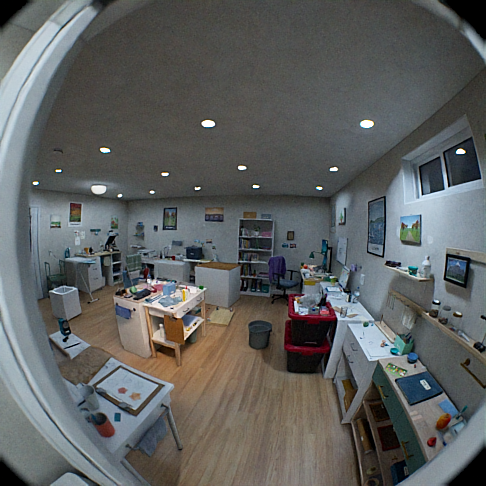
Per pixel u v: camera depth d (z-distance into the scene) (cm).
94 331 226.5
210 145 181.0
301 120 122.9
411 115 76.1
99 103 86.4
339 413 113.6
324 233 434.2
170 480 53.2
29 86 9.5
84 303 313.1
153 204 539.5
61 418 14.4
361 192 226.2
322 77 72.3
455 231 64.1
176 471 62.4
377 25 26.1
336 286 274.0
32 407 13.3
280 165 236.2
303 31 43.7
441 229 77.7
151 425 61.6
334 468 58.0
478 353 26.1
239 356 218.9
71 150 145.3
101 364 85.0
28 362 13.3
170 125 135.2
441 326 59.5
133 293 194.3
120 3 11.4
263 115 121.9
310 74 72.0
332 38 43.5
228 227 489.1
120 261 476.0
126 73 66.4
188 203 511.4
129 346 199.8
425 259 88.3
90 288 368.8
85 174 237.6
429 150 87.3
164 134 150.5
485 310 33.4
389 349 101.7
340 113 103.3
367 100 80.5
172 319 183.5
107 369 82.8
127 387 73.1
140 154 193.0
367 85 67.4
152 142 164.9
